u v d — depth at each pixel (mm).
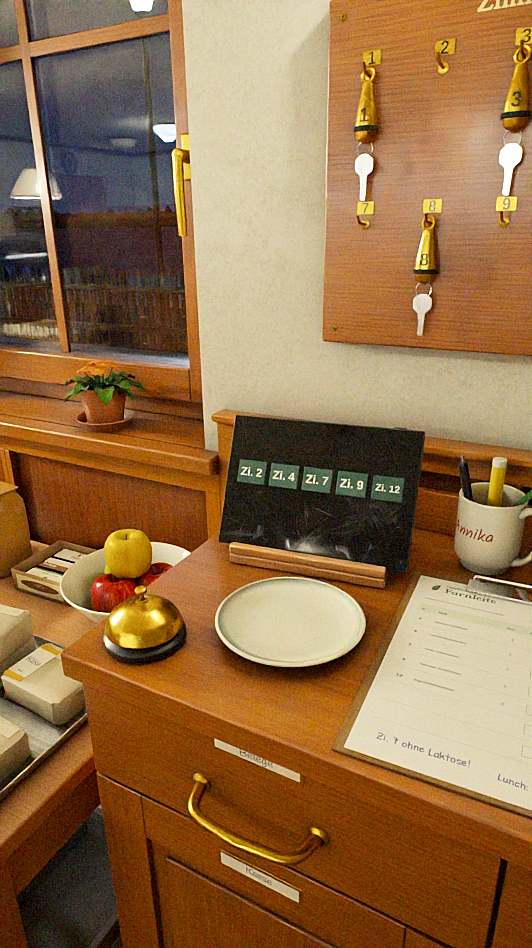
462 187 728
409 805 475
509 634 645
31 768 755
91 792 852
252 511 801
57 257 1267
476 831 453
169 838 688
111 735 674
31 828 713
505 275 738
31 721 841
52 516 1316
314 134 805
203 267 949
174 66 984
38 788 743
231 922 690
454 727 526
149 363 1219
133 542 976
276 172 846
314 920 612
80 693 846
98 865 1253
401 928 556
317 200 832
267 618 671
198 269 954
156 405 1267
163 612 630
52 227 1244
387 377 868
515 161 683
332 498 768
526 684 574
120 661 619
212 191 900
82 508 1261
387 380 869
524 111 659
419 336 810
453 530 855
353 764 496
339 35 737
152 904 755
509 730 522
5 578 1196
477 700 556
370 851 542
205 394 1027
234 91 836
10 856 733
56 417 1258
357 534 755
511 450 806
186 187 1045
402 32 705
